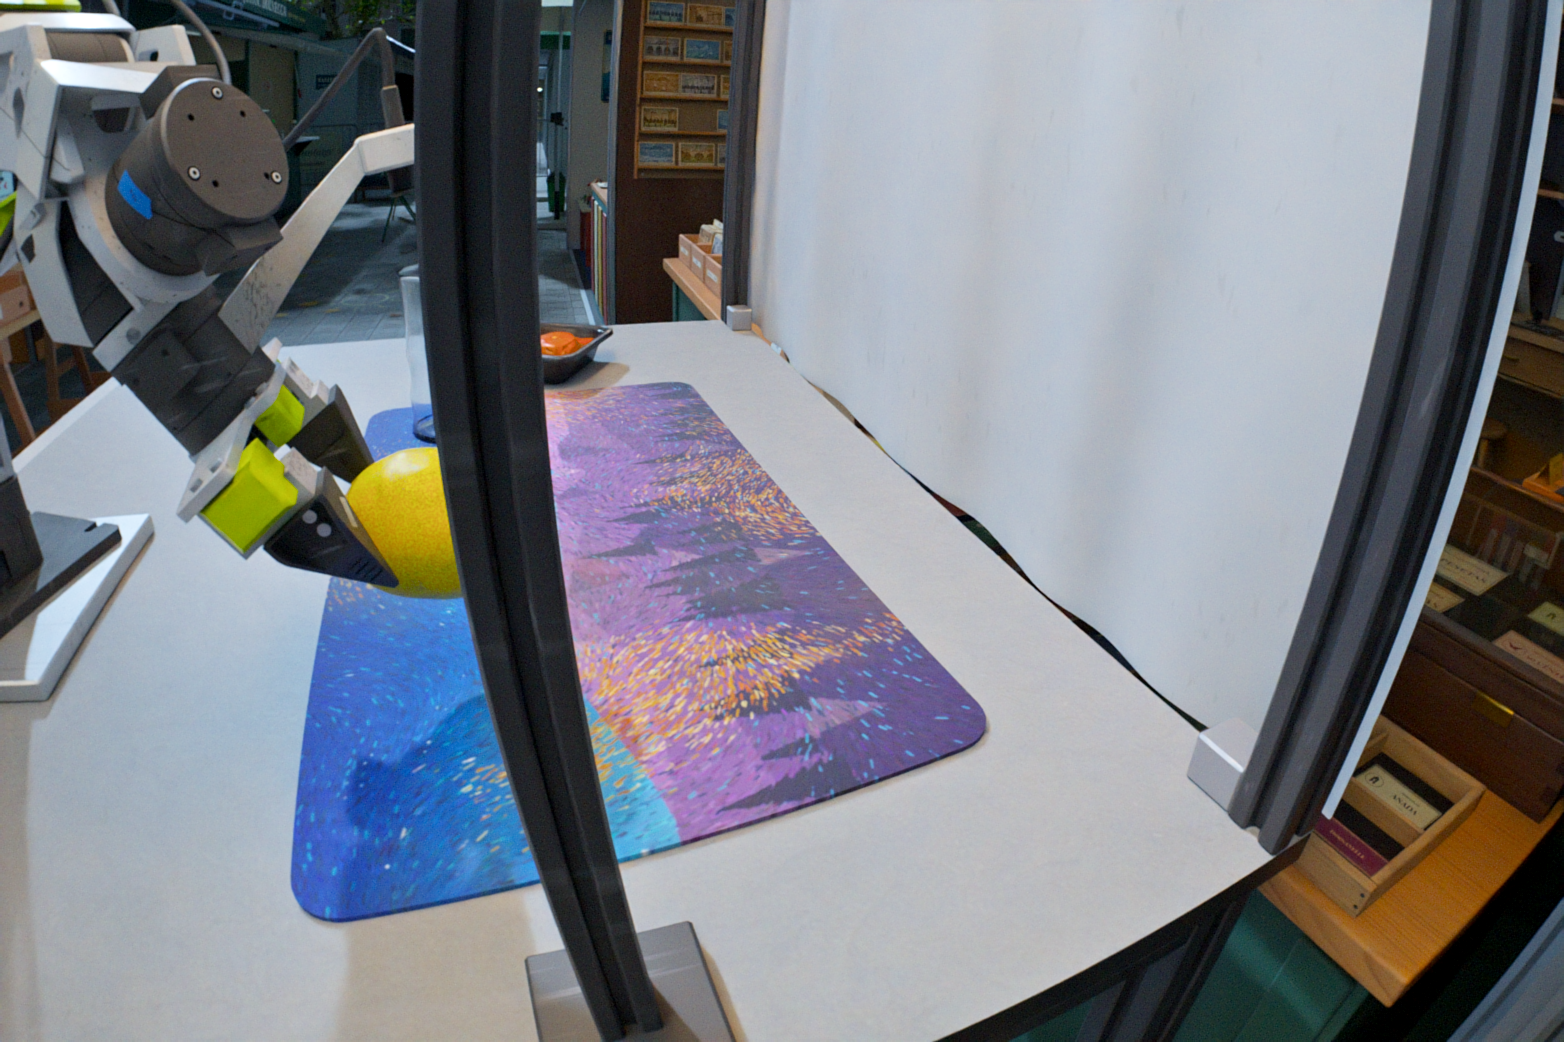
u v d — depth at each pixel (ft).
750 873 0.877
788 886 0.867
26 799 0.577
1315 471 1.030
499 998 0.636
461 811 0.858
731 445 2.123
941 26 1.807
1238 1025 1.551
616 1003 0.602
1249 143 1.083
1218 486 1.180
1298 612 1.072
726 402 2.461
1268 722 0.965
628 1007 0.611
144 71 0.642
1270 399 1.084
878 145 2.175
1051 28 1.467
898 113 2.060
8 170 0.503
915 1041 0.685
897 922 0.835
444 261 0.365
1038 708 1.251
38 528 1.024
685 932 0.742
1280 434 1.073
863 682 1.259
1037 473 1.612
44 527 1.034
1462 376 0.775
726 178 3.202
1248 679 1.154
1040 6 1.485
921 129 1.929
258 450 0.709
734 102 3.053
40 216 0.536
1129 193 1.288
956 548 1.742
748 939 0.784
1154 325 1.288
